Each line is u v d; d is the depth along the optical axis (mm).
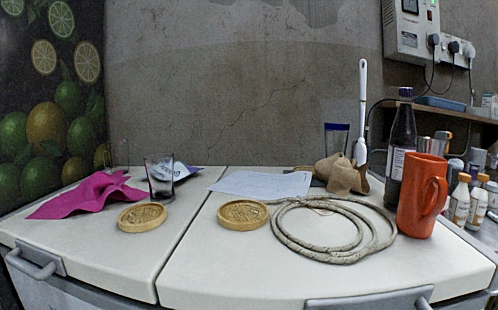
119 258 278
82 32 626
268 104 825
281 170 736
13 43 357
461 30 593
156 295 258
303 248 291
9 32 337
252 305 229
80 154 692
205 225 383
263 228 369
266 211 403
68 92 604
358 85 754
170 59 828
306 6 709
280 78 795
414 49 582
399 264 238
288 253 297
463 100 669
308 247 299
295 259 282
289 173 686
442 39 593
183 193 542
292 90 799
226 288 236
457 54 591
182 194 535
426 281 198
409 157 287
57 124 567
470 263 198
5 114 366
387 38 651
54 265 262
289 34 748
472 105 662
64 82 579
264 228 369
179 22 785
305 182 589
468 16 566
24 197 441
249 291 231
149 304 281
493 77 600
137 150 944
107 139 860
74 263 264
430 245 260
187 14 774
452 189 559
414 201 280
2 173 366
